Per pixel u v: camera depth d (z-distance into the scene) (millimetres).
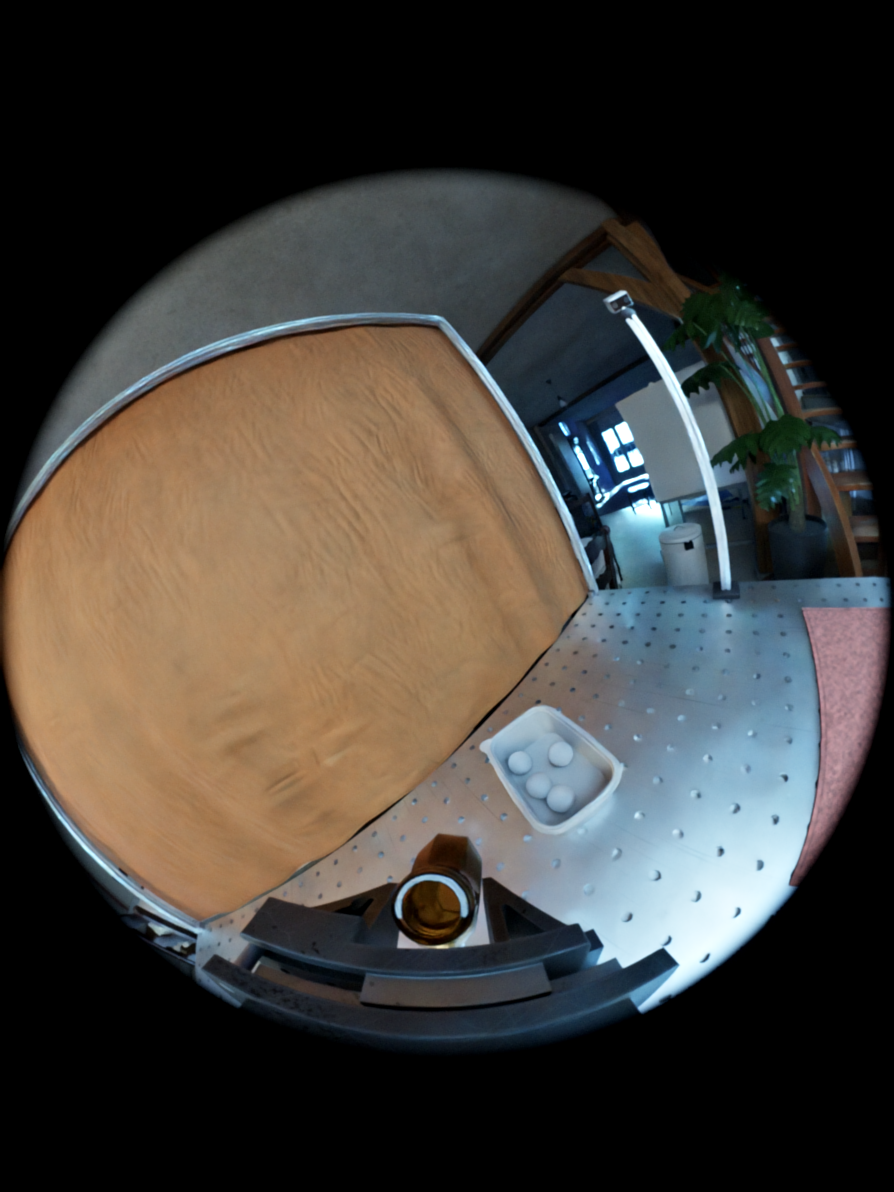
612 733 289
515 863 203
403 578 403
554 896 146
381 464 374
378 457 371
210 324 327
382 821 350
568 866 170
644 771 214
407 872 242
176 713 219
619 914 95
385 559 388
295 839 287
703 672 255
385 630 384
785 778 76
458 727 448
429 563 420
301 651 315
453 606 443
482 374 465
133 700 183
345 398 335
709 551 1526
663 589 467
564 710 383
